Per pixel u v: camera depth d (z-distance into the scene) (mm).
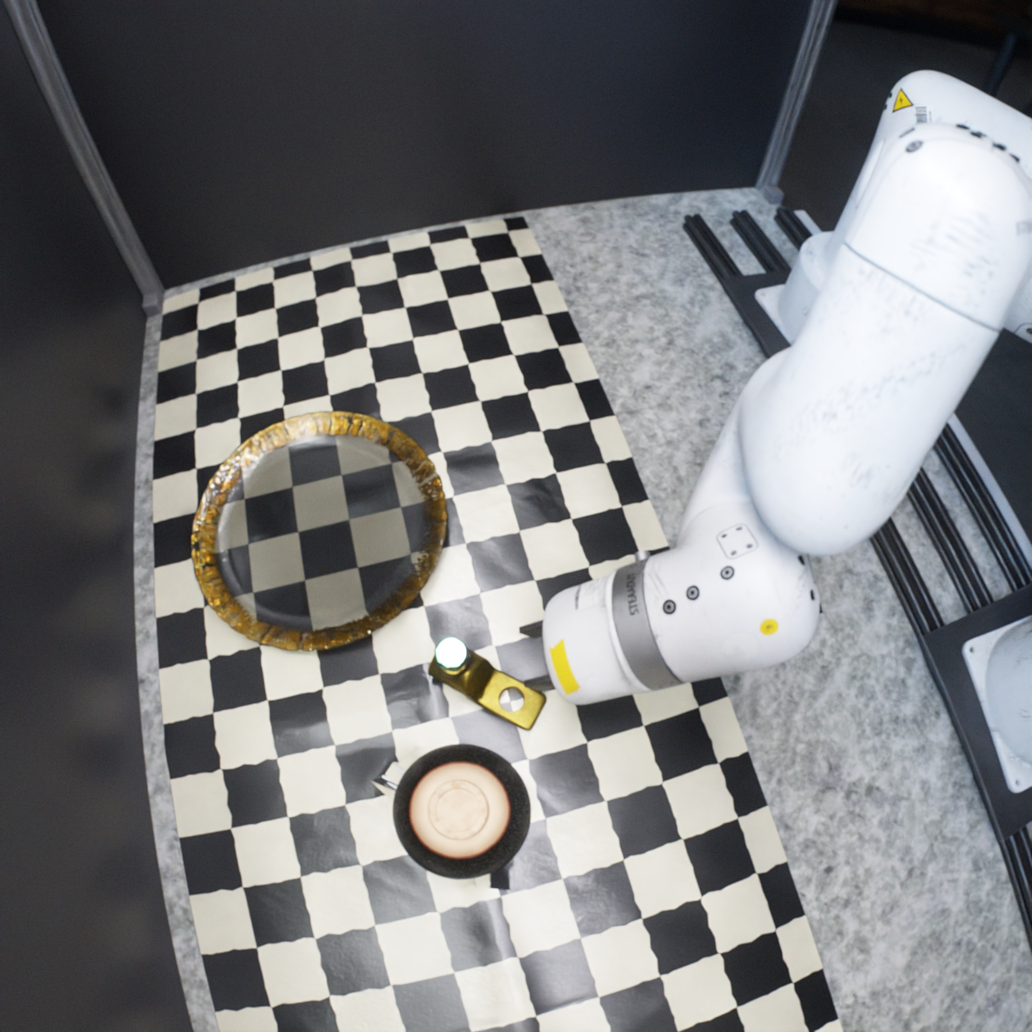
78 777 328
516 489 535
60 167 441
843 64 2613
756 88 623
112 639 426
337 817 410
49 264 417
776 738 440
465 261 668
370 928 374
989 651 436
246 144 540
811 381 254
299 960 360
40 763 294
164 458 544
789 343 589
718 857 399
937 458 562
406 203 661
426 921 378
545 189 693
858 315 230
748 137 684
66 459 413
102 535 449
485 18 497
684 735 441
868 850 397
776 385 281
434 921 378
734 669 334
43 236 408
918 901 375
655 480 543
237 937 364
